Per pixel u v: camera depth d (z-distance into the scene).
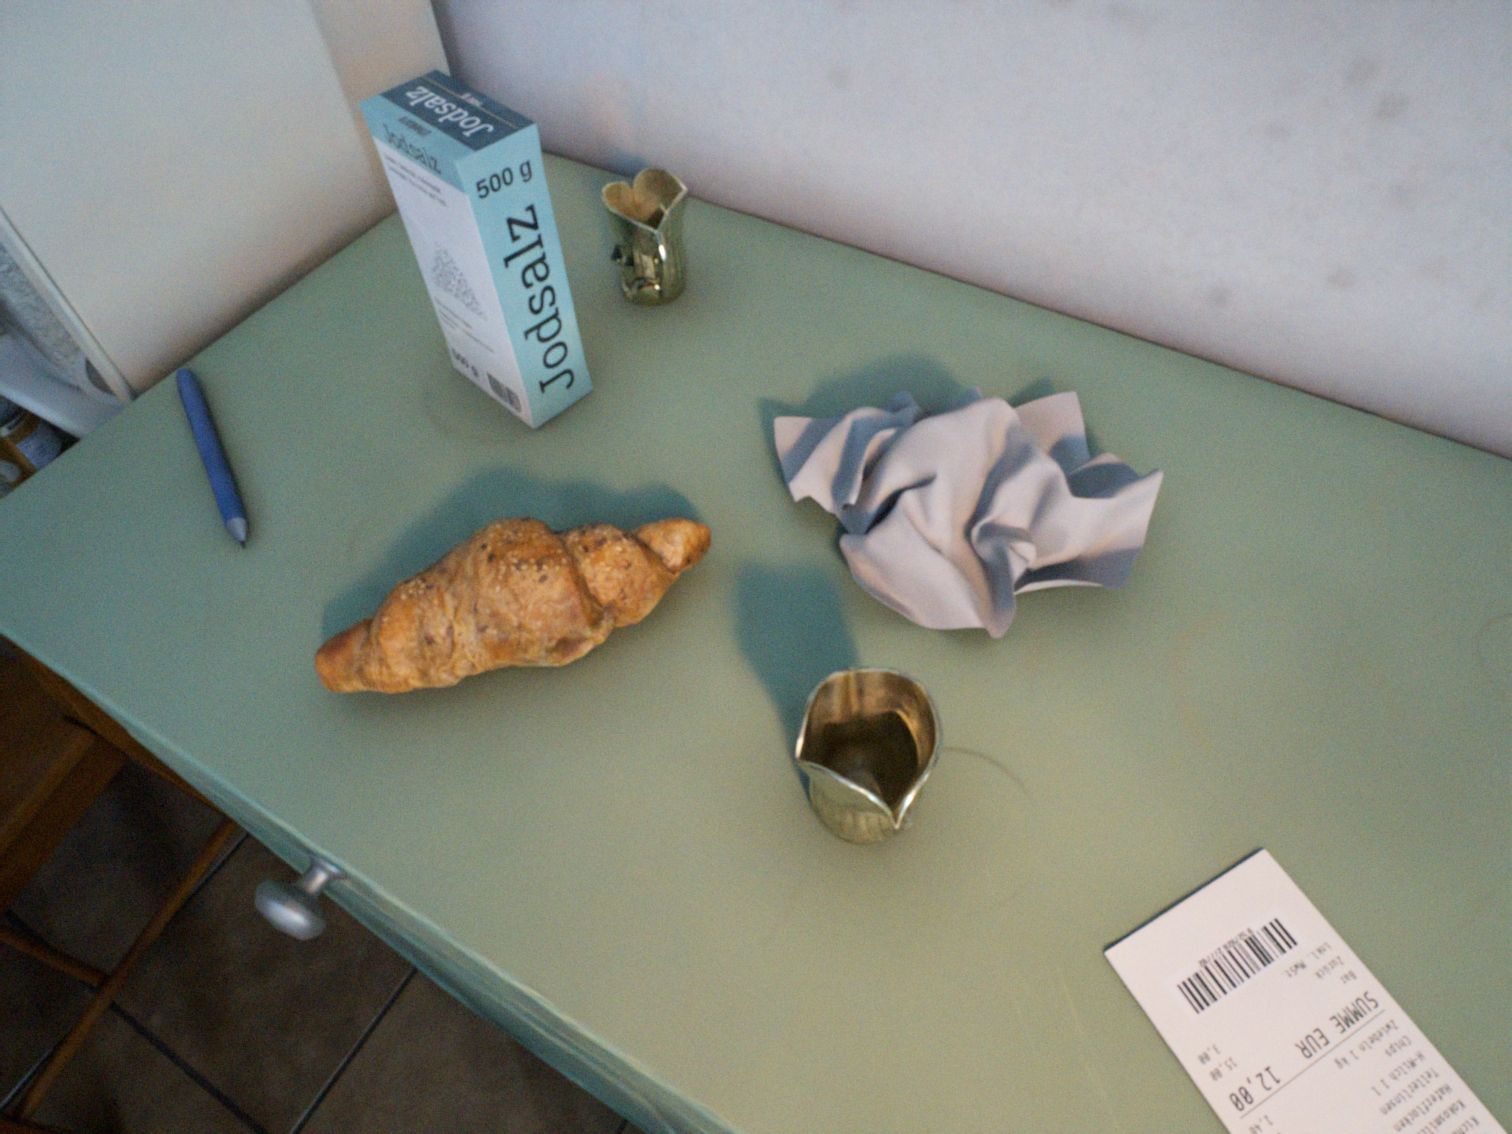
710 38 0.516
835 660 0.375
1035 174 0.477
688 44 0.526
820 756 0.313
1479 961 0.301
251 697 0.368
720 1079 0.284
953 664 0.373
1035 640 0.379
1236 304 0.472
